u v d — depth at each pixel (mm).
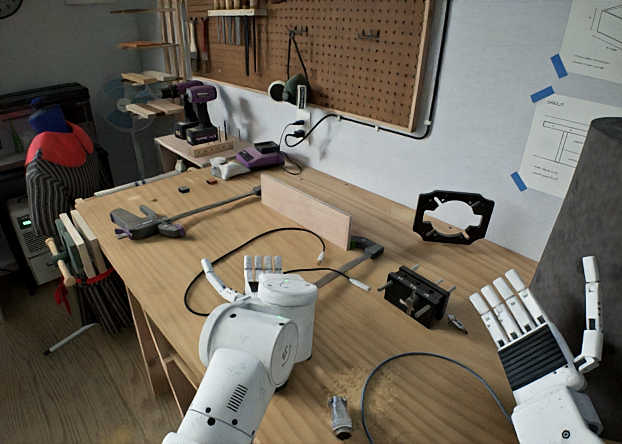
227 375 375
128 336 1721
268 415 515
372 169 1154
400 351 623
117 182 2388
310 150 1337
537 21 694
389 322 682
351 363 599
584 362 366
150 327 962
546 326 416
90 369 1540
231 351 397
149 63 2115
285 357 418
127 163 2387
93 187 1406
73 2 1788
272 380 391
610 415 449
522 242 880
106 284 1539
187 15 1592
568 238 481
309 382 566
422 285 682
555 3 657
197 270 803
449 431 495
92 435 1279
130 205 1061
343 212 855
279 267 723
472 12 782
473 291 764
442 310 674
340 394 548
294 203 975
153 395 1453
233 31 1395
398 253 881
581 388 368
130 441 1274
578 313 460
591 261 395
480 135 871
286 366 424
